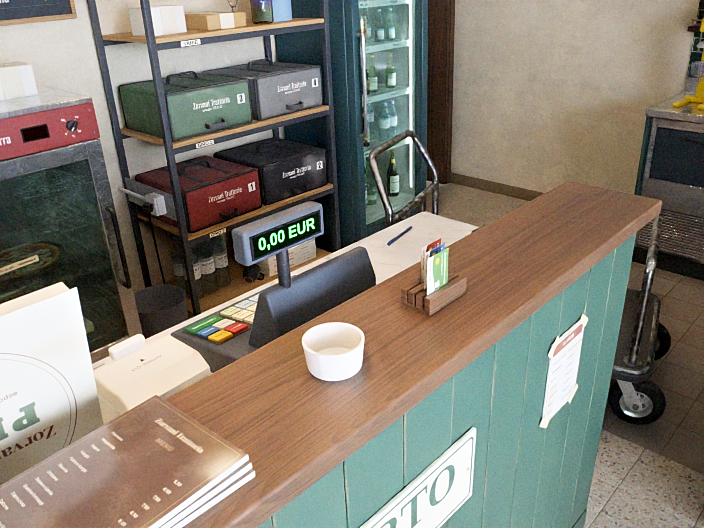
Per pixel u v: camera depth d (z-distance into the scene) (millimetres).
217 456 668
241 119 2779
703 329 2891
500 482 1245
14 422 740
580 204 1374
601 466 2138
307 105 3049
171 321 2641
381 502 913
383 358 866
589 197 1412
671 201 3288
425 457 973
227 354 1092
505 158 4567
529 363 1178
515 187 4580
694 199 3201
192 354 983
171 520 601
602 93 3900
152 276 3231
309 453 701
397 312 979
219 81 2711
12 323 682
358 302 1013
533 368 1200
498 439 1173
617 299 1472
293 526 769
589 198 1406
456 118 4748
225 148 3343
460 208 4460
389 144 2528
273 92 2864
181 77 2866
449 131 4795
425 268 971
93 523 590
